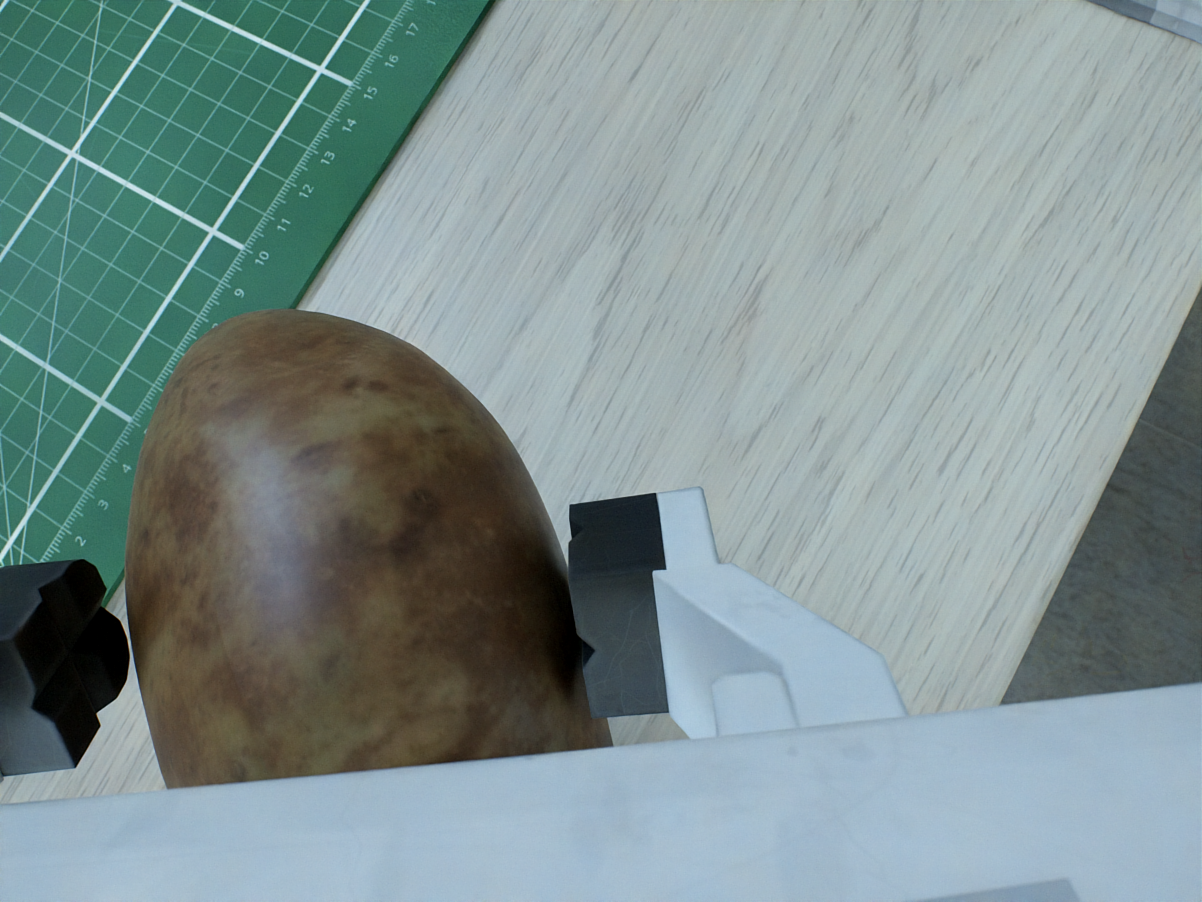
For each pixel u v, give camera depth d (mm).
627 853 55
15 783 227
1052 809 54
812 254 227
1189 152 219
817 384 220
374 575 96
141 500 112
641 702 102
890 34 236
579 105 244
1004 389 213
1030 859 51
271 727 94
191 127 257
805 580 211
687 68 242
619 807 58
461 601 98
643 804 58
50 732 103
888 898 50
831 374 220
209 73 259
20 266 255
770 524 215
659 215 234
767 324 225
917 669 204
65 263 253
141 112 260
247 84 257
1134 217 217
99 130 261
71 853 60
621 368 227
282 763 93
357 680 93
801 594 210
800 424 218
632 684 101
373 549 97
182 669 101
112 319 247
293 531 98
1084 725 59
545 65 248
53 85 267
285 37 258
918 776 57
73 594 109
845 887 51
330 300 242
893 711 72
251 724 94
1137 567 900
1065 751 57
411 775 63
